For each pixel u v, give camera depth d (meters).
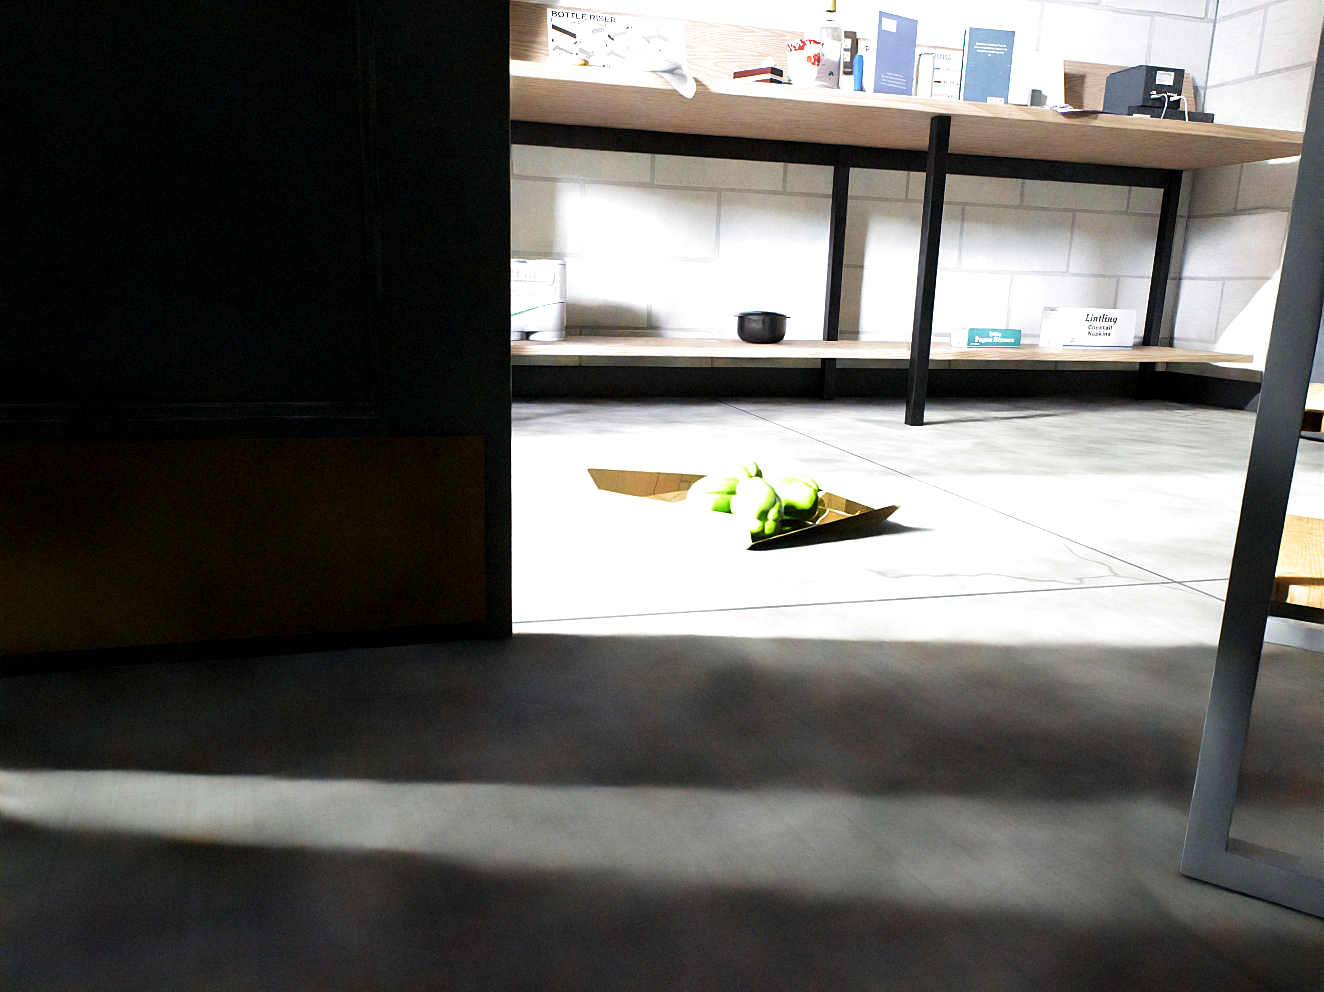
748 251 3.162
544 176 2.943
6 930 0.540
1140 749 0.801
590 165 2.971
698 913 0.574
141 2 0.782
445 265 0.883
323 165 0.847
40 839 0.627
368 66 0.832
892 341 3.300
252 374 0.868
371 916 0.562
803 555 1.351
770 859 0.630
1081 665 0.979
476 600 0.960
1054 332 3.195
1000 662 0.980
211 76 0.807
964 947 0.551
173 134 0.809
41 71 0.772
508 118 0.871
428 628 0.953
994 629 1.077
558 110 2.614
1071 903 0.594
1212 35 3.432
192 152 0.816
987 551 1.402
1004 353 2.904
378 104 0.837
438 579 0.944
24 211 0.790
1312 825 0.692
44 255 0.800
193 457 0.854
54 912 0.557
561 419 2.603
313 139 0.840
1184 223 3.571
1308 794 0.736
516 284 2.661
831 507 1.629
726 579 1.229
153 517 0.856
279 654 0.916
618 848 0.637
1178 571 1.330
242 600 0.894
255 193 0.836
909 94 2.553
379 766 0.734
